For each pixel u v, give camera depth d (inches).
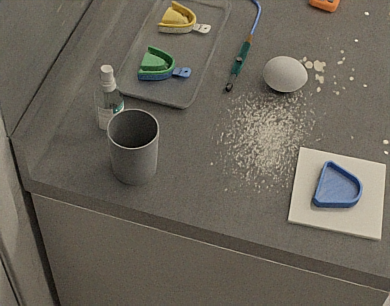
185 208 42.55
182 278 47.48
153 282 49.30
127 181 43.04
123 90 47.16
